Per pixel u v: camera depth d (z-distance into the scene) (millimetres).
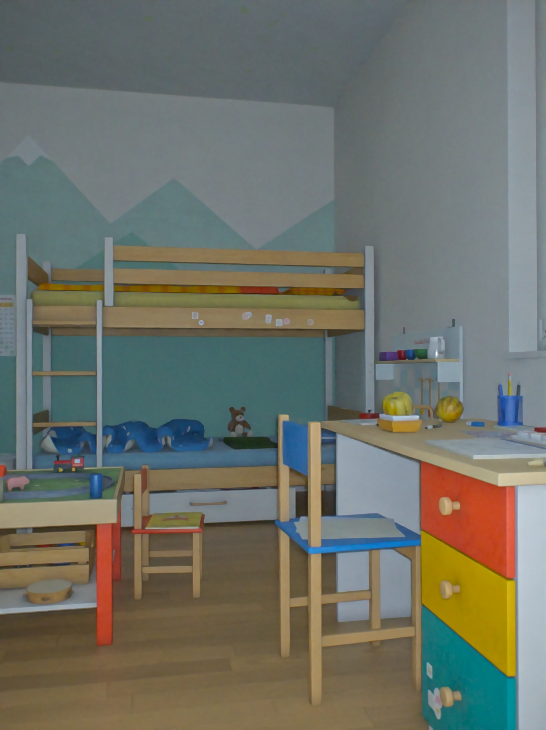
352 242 4543
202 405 4787
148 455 3782
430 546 1536
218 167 4820
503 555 1220
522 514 1209
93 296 3723
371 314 3987
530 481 1191
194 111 4789
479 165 2799
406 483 2410
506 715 1211
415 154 3469
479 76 2797
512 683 1208
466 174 2914
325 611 2467
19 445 3600
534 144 2599
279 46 4049
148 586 2760
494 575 1252
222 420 4814
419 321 3423
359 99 4385
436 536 1504
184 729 1660
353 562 2370
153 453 3798
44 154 4589
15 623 2361
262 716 1721
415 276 3473
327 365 4890
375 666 2009
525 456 1377
